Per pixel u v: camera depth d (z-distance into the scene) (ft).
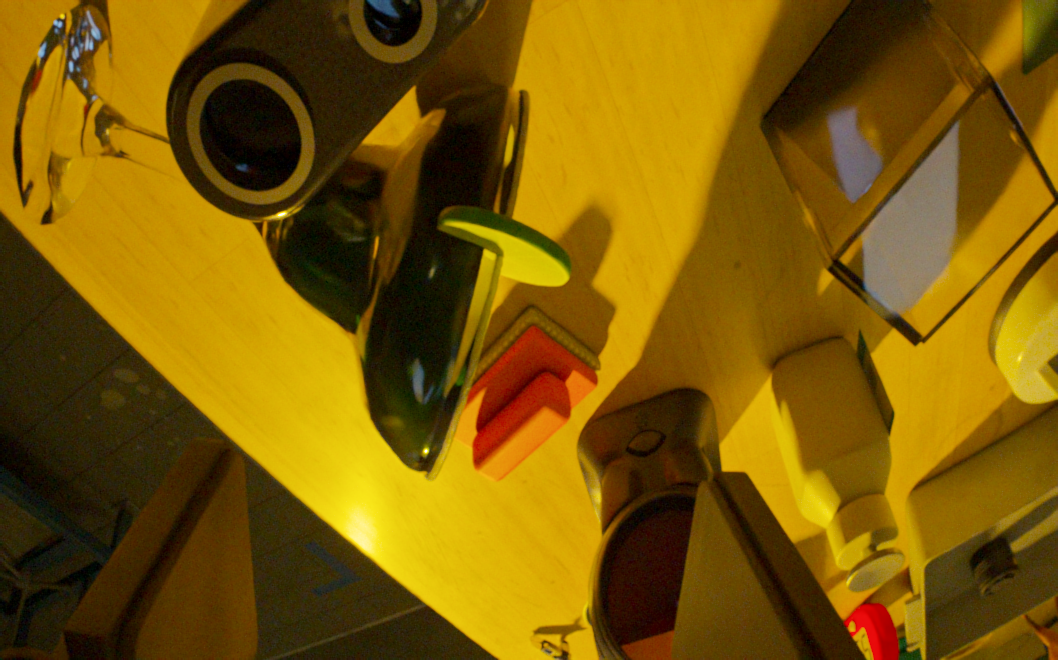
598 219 0.998
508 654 1.983
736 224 1.032
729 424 1.363
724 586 0.290
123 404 5.307
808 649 0.222
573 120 0.890
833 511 1.101
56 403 5.205
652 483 1.221
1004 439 1.561
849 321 1.208
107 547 5.887
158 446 5.697
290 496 6.360
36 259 4.263
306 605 7.826
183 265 0.957
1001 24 0.841
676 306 1.130
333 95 0.454
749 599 0.263
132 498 6.160
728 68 0.862
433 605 1.723
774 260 1.089
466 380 0.614
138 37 0.734
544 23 0.800
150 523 0.232
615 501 1.199
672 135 0.920
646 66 0.850
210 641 0.258
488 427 1.155
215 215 0.911
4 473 5.013
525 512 1.480
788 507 1.621
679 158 0.945
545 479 1.407
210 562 0.259
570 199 0.970
